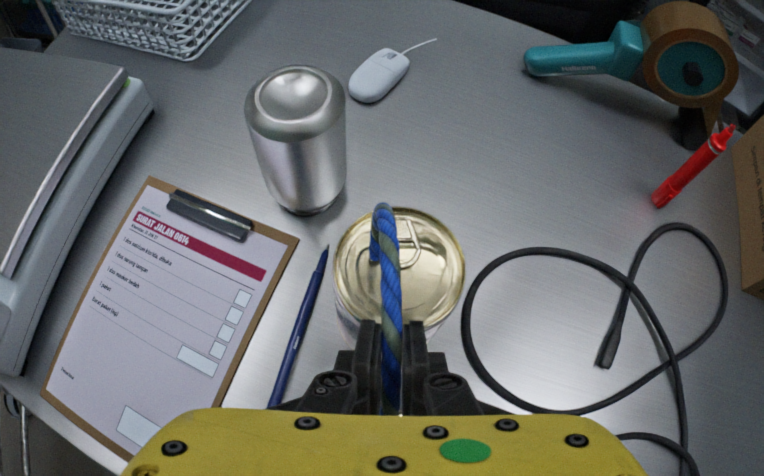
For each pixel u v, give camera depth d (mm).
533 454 74
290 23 469
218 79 431
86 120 314
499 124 433
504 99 447
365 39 465
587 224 399
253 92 279
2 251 262
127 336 324
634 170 430
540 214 399
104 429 291
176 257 353
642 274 385
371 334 150
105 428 292
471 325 356
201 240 361
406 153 411
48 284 315
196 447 74
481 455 74
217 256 357
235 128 409
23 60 339
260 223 371
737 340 366
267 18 471
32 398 292
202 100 420
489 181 407
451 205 394
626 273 384
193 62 439
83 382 303
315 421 86
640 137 449
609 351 345
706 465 315
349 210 385
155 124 405
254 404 319
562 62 426
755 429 329
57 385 298
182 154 394
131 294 337
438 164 409
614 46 393
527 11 812
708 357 357
